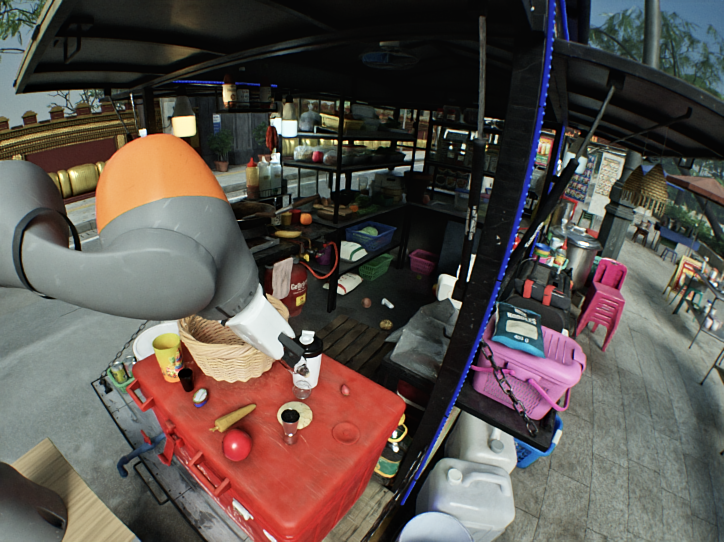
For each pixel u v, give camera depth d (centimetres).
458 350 77.1
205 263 25.9
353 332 205.0
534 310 88.8
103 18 47.3
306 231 193.7
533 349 71.7
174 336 90.1
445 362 81.2
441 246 287.6
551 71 51.1
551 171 161.3
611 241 265.5
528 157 49.6
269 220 213.3
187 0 44.9
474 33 44.8
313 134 181.8
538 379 73.1
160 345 90.0
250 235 166.6
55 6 34.8
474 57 183.2
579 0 42.4
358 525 107.7
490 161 210.9
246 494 64.8
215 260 27.8
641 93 41.5
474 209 55.3
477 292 68.1
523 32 37.6
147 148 24.8
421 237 298.1
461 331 74.6
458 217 237.6
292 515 60.1
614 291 234.5
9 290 340.6
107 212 25.0
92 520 66.3
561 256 163.1
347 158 193.1
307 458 71.5
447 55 194.1
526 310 88.4
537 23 34.4
